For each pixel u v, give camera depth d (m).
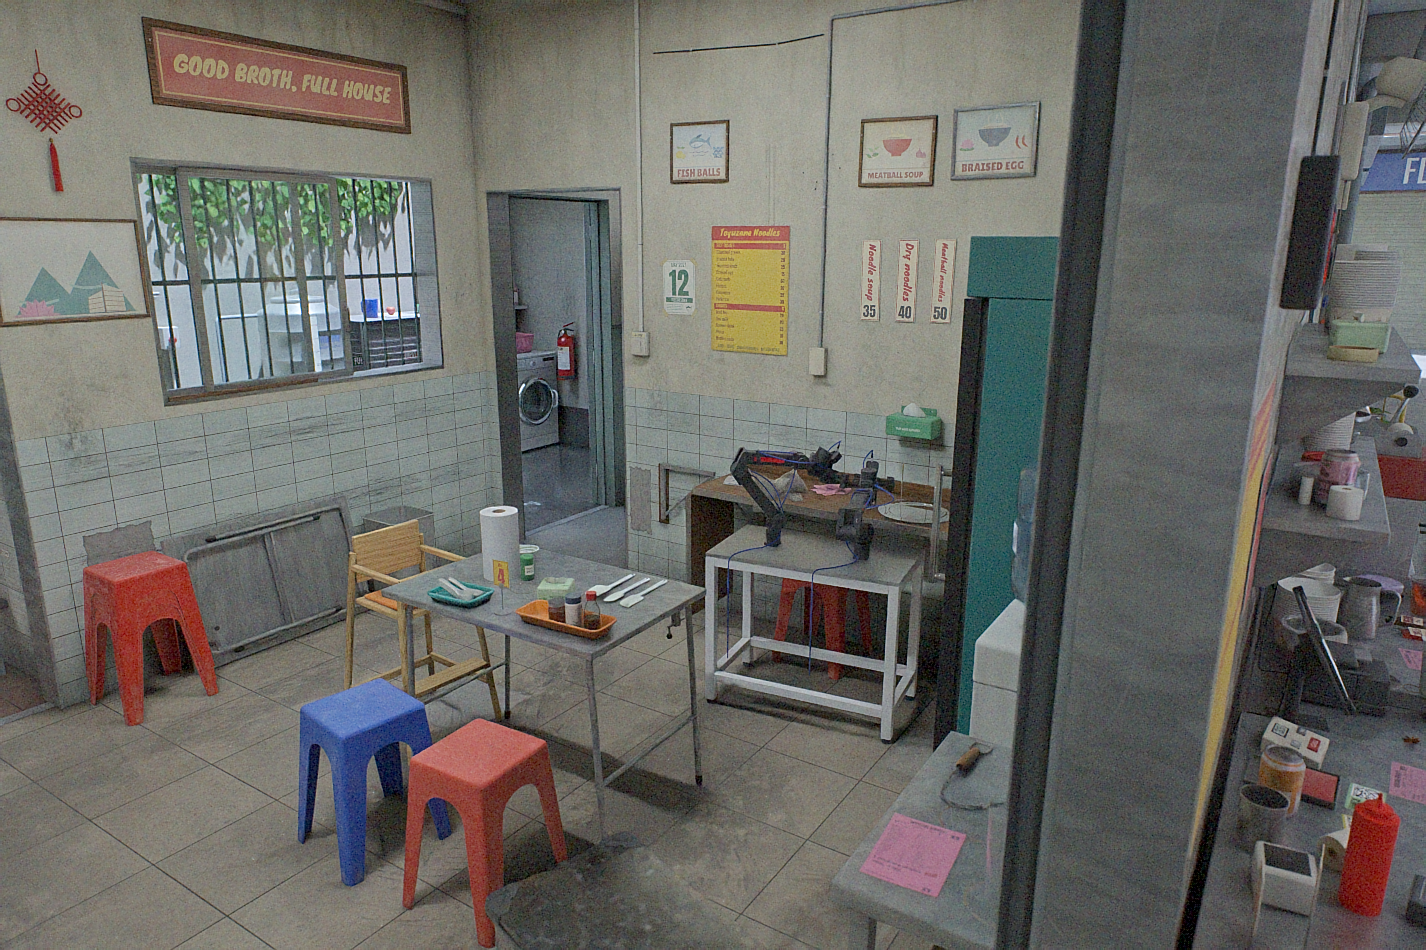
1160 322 1.041
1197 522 1.062
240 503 4.245
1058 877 1.246
